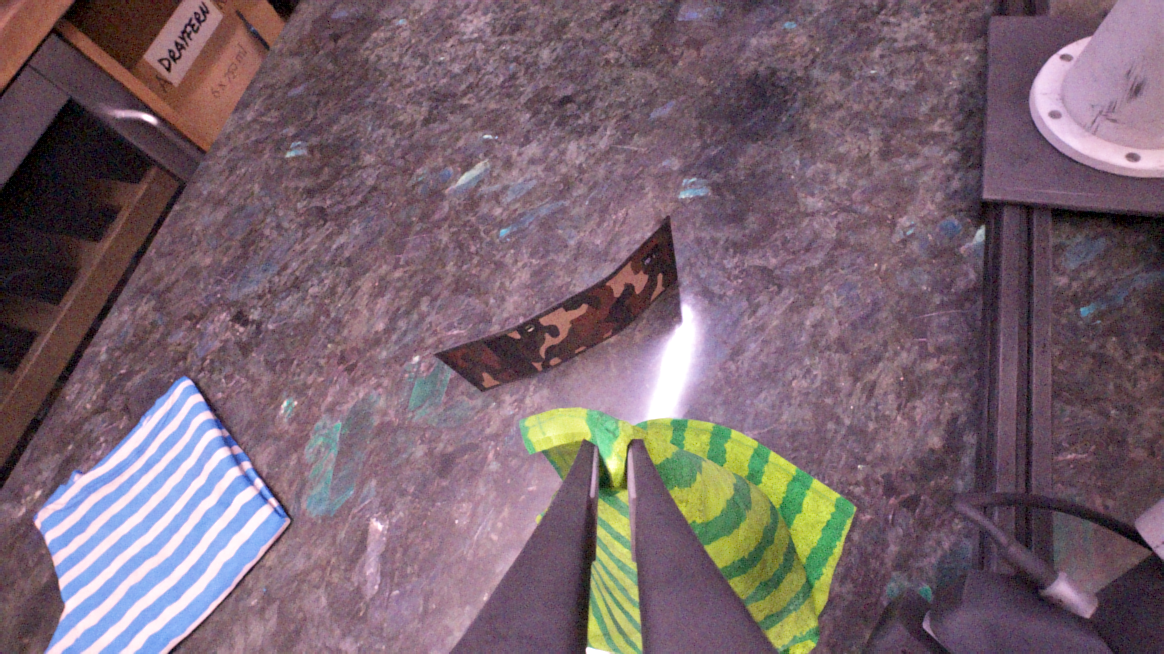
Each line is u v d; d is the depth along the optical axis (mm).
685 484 192
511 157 559
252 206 614
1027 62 432
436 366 484
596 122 552
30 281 952
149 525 475
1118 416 359
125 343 575
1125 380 366
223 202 626
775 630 303
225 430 502
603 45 592
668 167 512
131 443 519
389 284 530
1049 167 396
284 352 526
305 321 535
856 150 476
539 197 531
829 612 352
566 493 130
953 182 446
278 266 570
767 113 511
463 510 429
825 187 469
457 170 568
